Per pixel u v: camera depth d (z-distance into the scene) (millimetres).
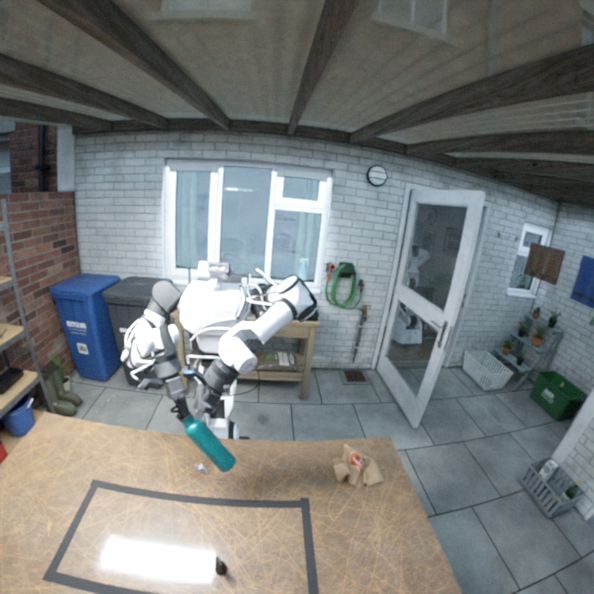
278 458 1096
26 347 1748
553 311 2793
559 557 1026
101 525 670
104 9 407
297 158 2365
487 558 1126
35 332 1862
